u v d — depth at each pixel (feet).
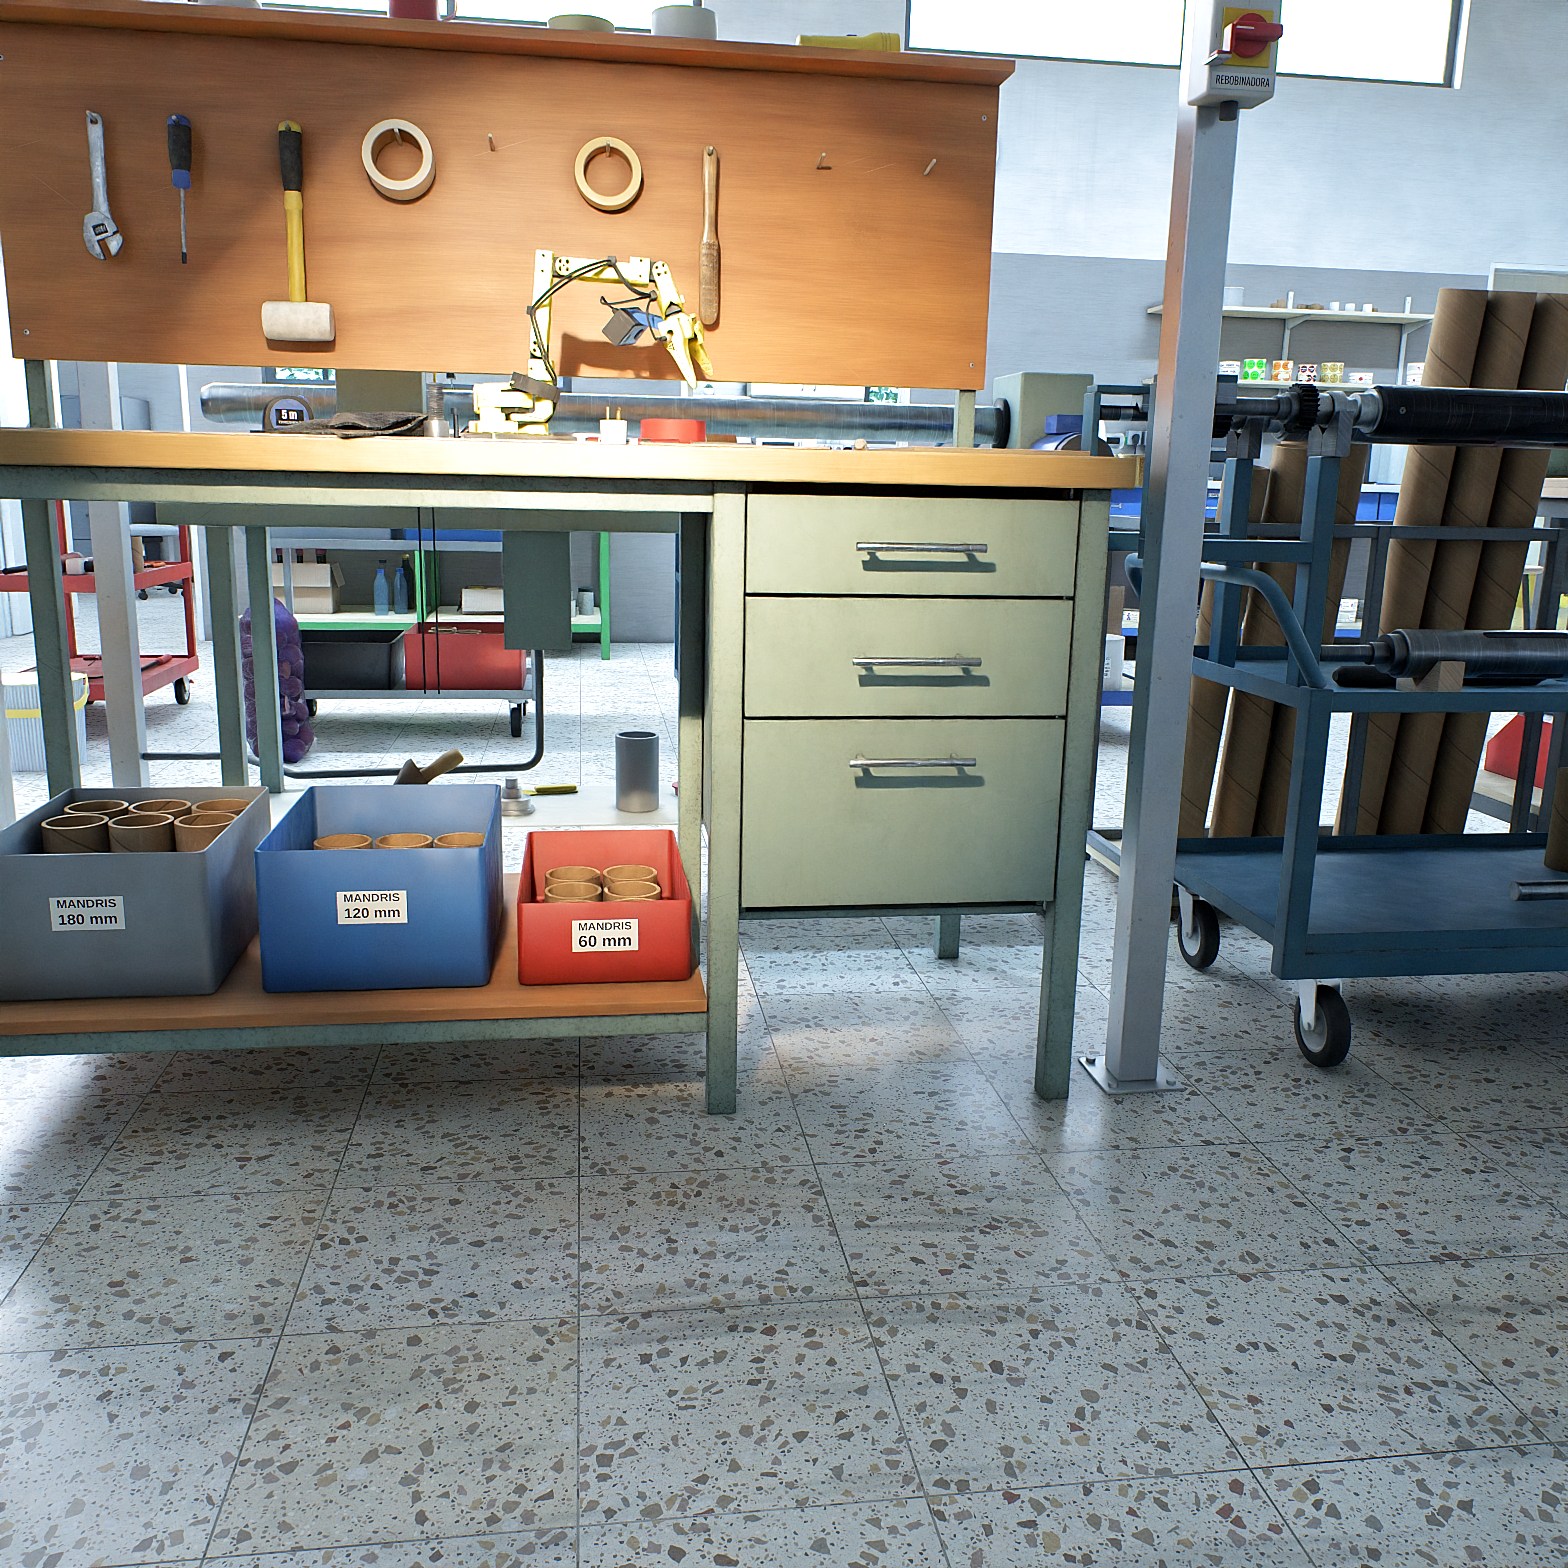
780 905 6.117
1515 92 24.078
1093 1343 4.678
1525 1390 4.482
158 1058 6.759
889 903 6.189
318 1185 5.596
